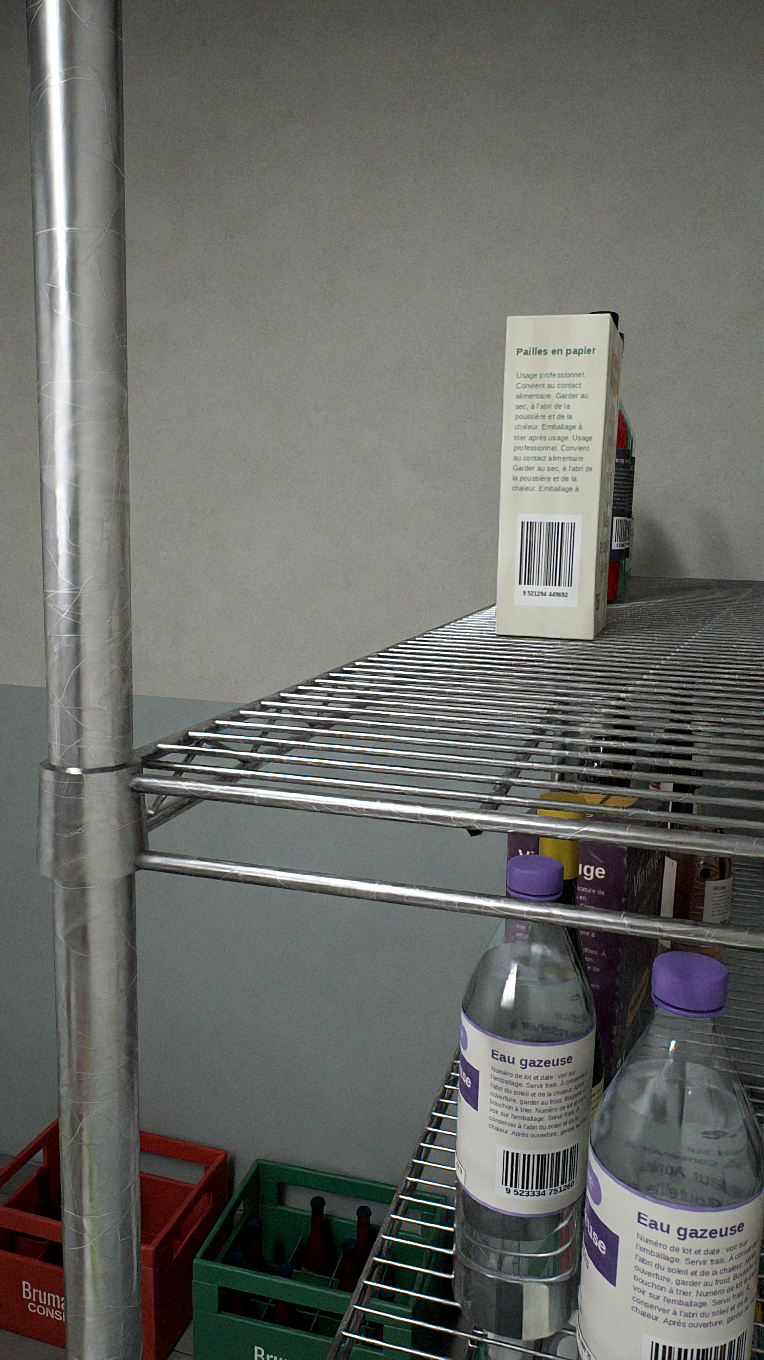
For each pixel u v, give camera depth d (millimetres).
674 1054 1788
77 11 257
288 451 1831
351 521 1816
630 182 1602
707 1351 447
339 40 1699
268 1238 2026
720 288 1586
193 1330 1754
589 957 831
